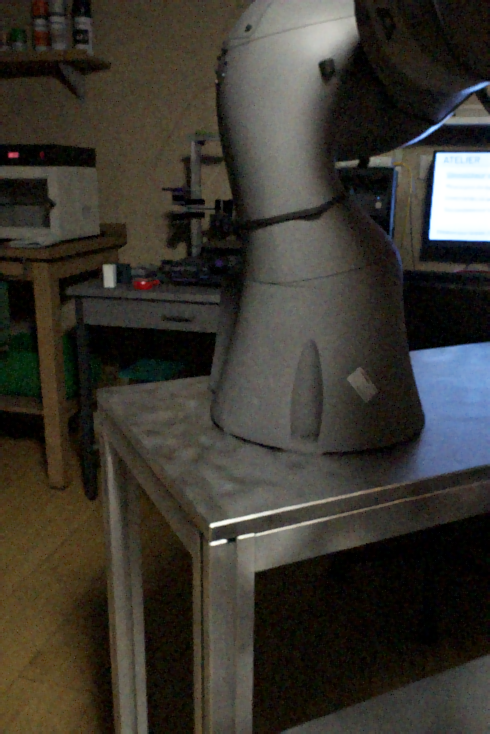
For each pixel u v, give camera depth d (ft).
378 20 1.474
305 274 2.092
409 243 7.871
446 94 1.598
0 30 8.446
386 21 1.451
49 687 4.796
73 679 4.875
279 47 1.907
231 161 2.125
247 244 2.217
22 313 9.451
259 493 1.853
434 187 7.053
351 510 1.886
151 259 8.744
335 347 2.118
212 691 1.821
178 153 8.285
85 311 6.925
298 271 2.097
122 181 8.564
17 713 4.561
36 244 7.158
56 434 7.631
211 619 1.757
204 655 1.830
